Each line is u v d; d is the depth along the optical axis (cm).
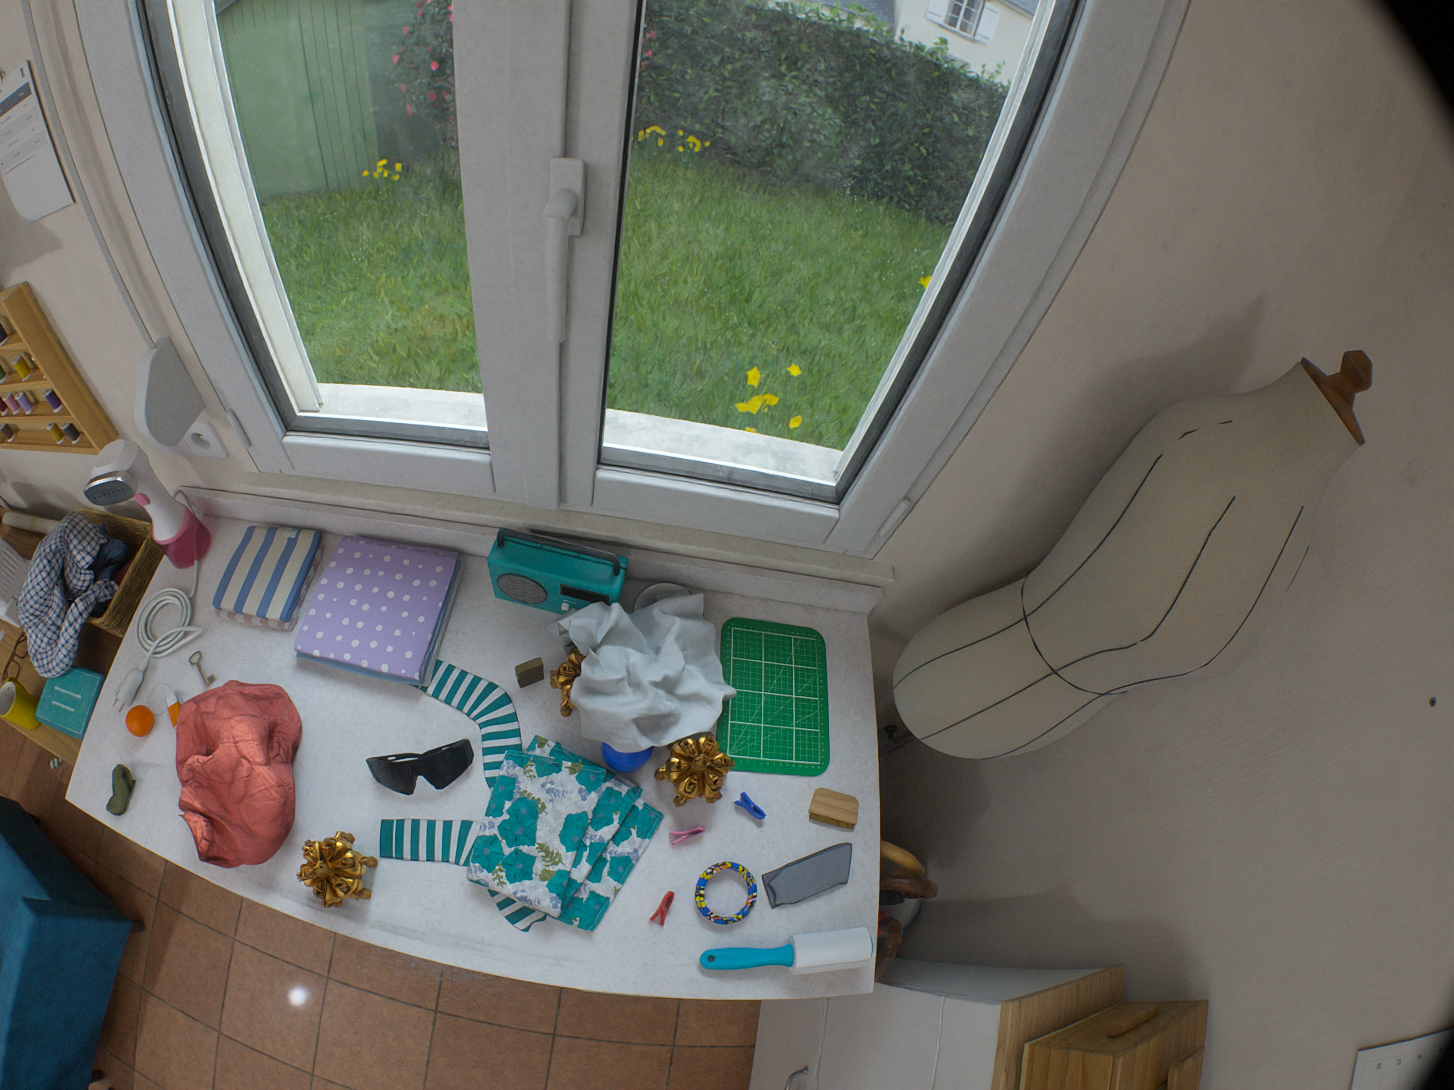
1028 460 53.8
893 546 72.8
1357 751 15.6
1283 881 20.8
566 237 35.8
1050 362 42.2
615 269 45.6
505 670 76.5
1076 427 47.6
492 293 46.9
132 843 121.7
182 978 102.6
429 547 86.3
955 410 49.0
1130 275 30.8
